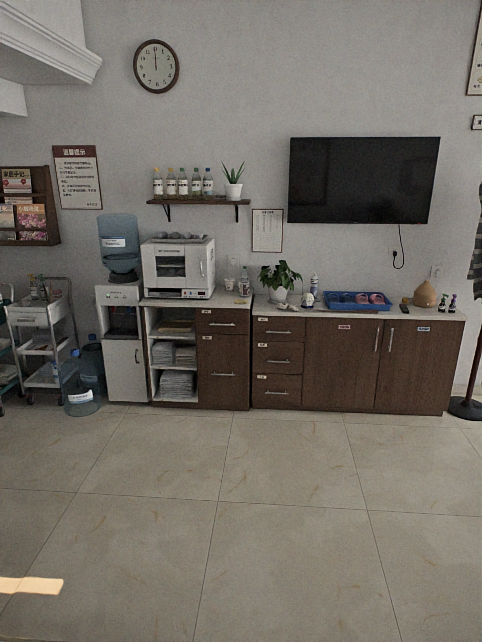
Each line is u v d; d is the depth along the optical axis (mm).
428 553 1918
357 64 2556
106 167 2893
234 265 3059
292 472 2433
